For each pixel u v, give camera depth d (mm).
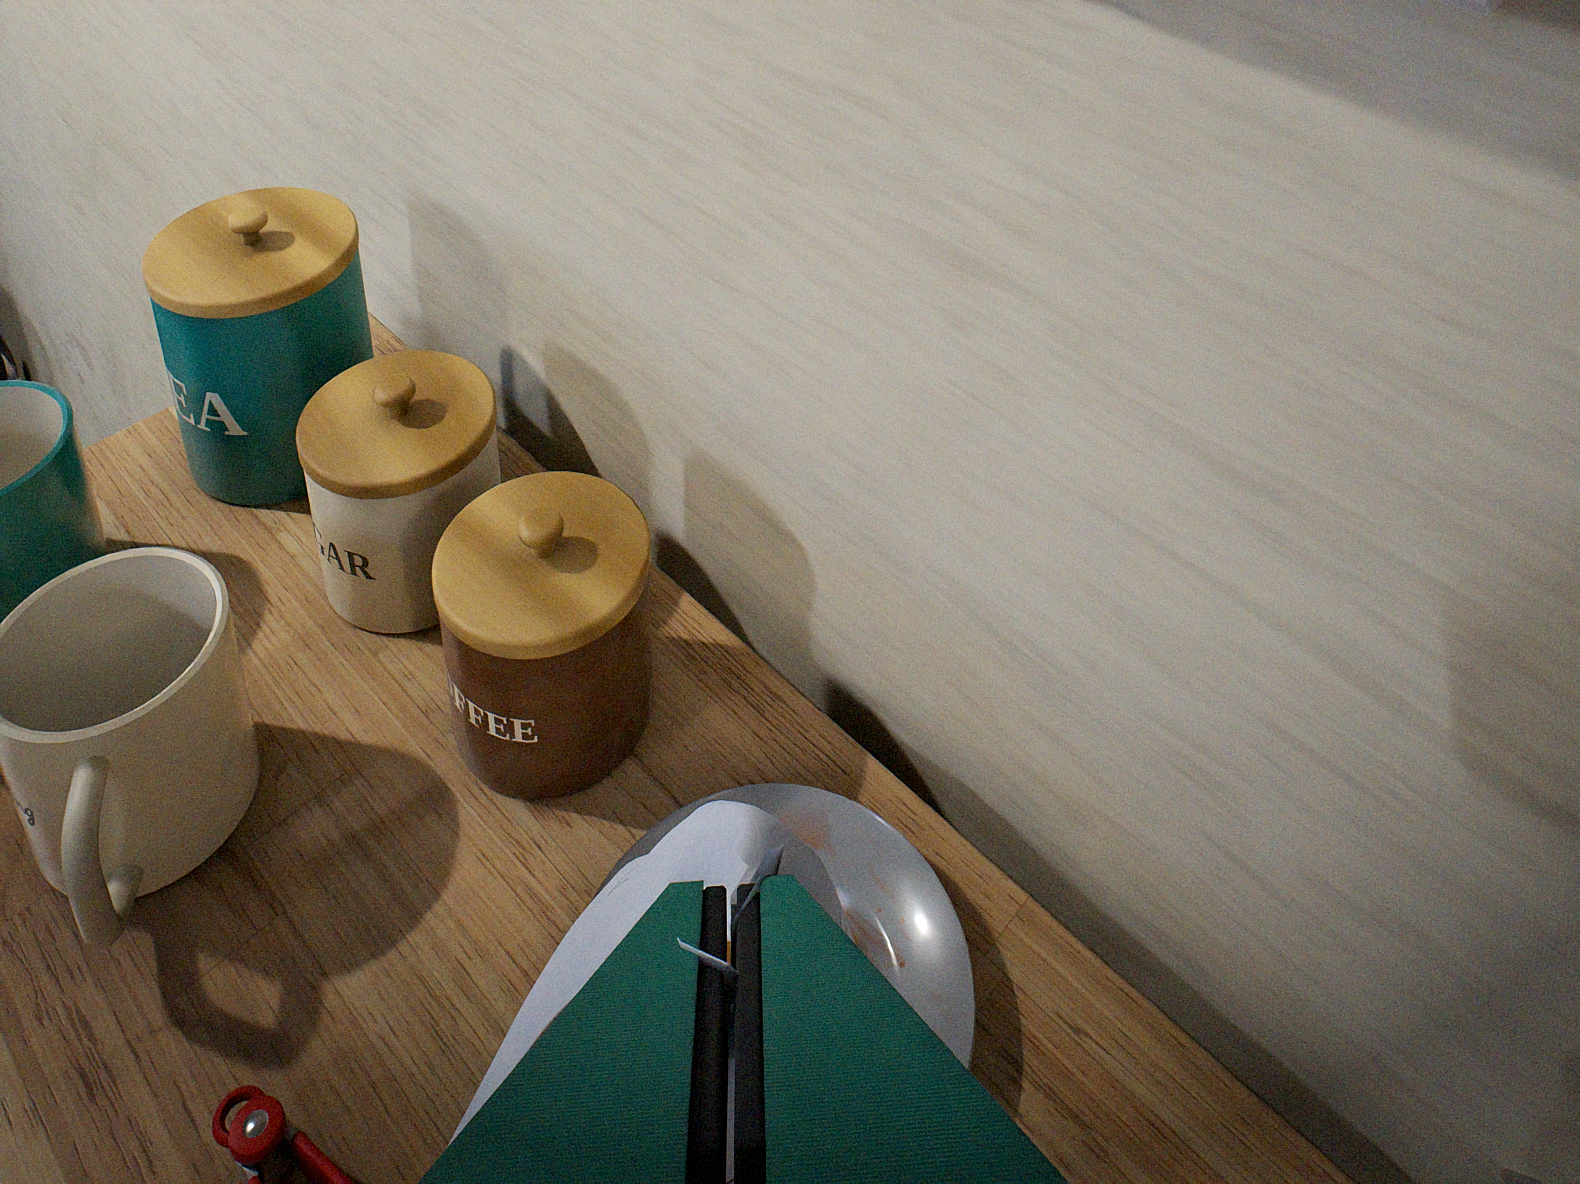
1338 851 409
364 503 547
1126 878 484
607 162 587
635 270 598
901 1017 91
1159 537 422
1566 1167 384
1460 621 354
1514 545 337
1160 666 439
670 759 535
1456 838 376
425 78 688
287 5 787
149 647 522
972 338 455
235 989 452
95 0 1055
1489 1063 392
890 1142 79
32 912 472
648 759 535
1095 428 427
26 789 446
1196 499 406
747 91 502
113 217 1219
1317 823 411
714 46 508
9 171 1479
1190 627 424
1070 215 408
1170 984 485
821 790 509
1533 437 325
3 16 1283
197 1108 421
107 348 1400
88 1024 440
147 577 507
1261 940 445
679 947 101
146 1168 406
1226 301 376
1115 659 453
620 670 509
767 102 495
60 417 580
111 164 1169
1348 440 362
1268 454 382
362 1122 419
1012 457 459
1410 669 370
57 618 493
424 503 555
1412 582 361
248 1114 395
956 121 430
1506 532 337
